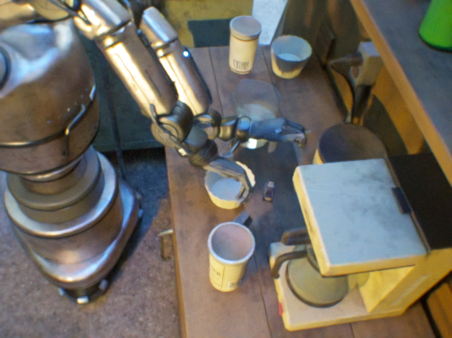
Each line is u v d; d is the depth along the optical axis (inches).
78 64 43.80
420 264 28.35
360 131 41.03
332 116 50.82
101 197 62.18
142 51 29.91
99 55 63.55
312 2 59.77
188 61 38.30
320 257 26.81
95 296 69.71
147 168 89.50
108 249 67.70
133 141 82.83
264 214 42.71
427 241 26.72
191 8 61.92
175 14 62.30
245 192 36.61
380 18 28.98
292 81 53.85
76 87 44.09
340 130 40.96
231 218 42.23
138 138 82.36
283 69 52.79
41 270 65.71
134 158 90.77
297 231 29.42
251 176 42.71
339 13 51.84
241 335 35.96
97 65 67.35
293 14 67.84
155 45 37.05
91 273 65.55
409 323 37.35
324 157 38.91
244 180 36.01
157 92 31.14
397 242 26.92
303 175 29.43
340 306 36.15
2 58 38.85
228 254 33.03
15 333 69.62
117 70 30.56
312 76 54.57
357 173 29.80
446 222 27.58
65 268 65.52
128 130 80.17
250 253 33.11
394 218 27.90
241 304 37.44
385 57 27.72
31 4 28.01
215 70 54.18
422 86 25.38
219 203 41.98
